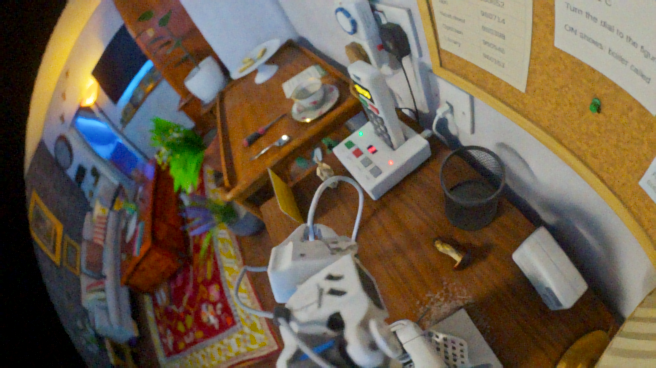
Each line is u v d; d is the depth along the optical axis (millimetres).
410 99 514
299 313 121
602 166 158
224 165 625
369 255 368
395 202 404
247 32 898
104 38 999
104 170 1874
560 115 184
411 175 423
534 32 150
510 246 308
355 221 407
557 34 129
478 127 358
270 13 899
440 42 276
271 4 870
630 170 122
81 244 1131
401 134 401
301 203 459
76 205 1285
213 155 1235
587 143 167
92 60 992
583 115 155
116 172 2193
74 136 1169
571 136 184
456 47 258
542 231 242
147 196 1333
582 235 245
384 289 332
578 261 276
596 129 147
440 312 290
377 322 102
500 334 243
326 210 435
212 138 1271
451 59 285
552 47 144
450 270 320
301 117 631
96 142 2200
